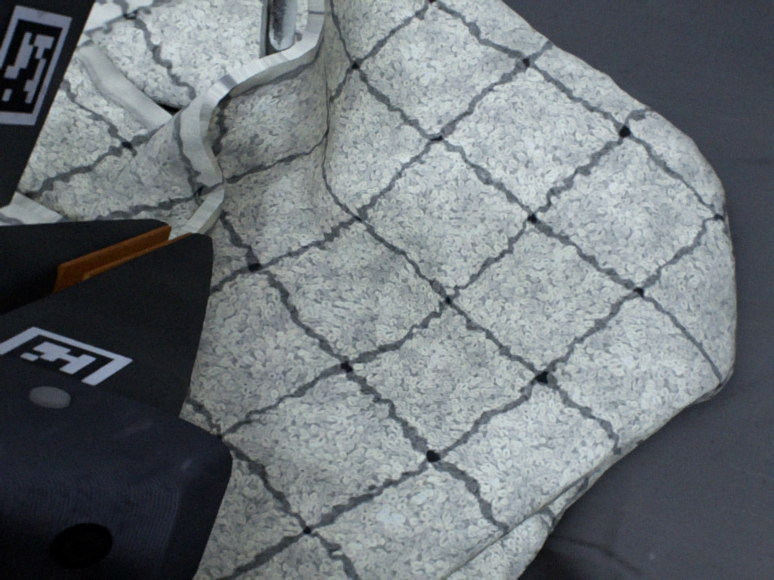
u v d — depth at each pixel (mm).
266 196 408
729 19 484
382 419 396
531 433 393
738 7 486
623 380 399
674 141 429
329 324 396
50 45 177
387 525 384
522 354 408
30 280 302
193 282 323
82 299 292
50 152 413
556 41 479
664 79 475
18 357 256
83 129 422
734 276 428
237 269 401
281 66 371
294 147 400
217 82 367
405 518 384
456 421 396
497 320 414
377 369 399
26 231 327
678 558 414
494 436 393
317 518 388
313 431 395
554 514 404
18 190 403
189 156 372
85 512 216
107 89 434
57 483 213
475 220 421
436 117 433
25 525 213
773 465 425
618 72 475
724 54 479
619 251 416
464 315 414
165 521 222
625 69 476
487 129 429
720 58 478
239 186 405
